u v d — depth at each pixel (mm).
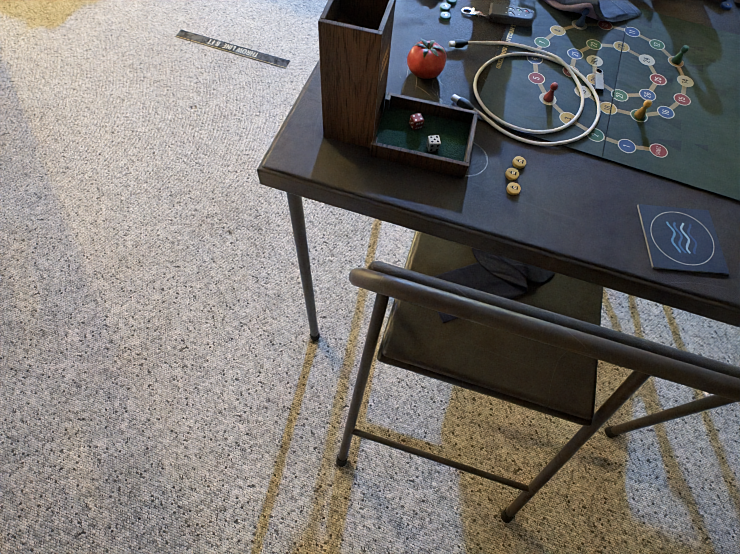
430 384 1205
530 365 767
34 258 1308
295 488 1075
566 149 650
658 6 821
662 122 682
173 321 1245
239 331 1242
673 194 623
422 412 1171
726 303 552
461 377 755
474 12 775
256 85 1674
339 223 1419
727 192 627
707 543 1069
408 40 740
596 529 1070
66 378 1160
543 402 743
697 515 1096
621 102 697
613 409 733
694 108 700
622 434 1173
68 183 1432
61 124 1539
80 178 1443
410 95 683
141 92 1626
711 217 609
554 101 690
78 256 1319
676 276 564
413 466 1111
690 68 743
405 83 694
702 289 557
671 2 829
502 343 782
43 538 1002
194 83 1661
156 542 1010
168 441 1106
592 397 749
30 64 1659
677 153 655
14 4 1805
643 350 435
